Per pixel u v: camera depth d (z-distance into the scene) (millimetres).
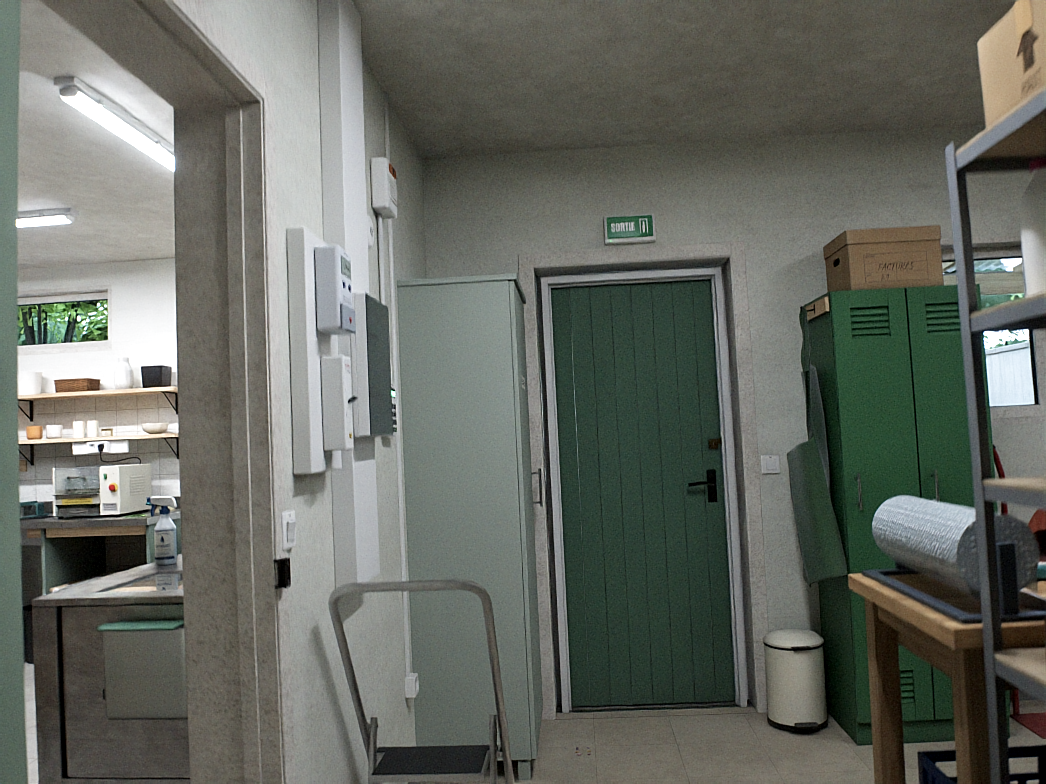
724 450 3837
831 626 3490
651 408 3900
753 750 3221
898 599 1817
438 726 3075
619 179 3830
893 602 1838
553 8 2551
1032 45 1339
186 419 1788
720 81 3156
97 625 2160
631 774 3059
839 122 3644
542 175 3855
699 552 3846
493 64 2924
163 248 5332
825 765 3035
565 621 3838
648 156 3828
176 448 5530
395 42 2722
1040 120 1366
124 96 3011
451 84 3075
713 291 3884
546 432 3967
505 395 3132
